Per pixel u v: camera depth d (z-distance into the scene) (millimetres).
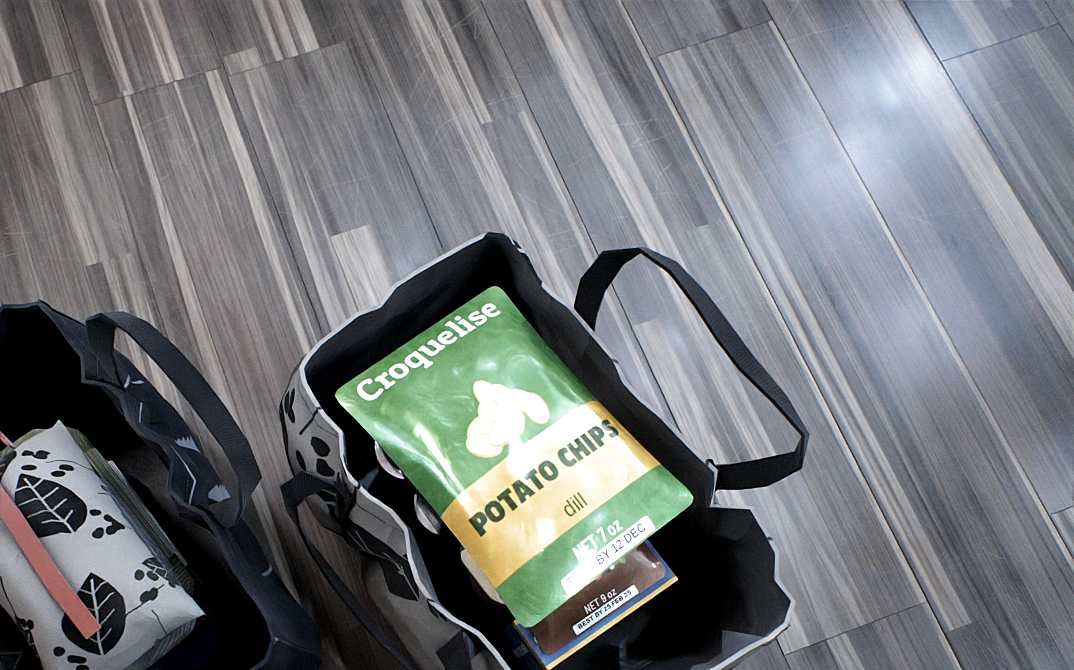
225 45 1134
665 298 1048
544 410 669
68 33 1138
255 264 1058
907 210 1076
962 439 1005
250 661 938
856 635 952
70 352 899
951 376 1024
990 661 945
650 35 1138
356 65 1126
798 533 979
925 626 954
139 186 1084
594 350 718
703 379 1023
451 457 661
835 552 974
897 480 994
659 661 921
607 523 655
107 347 698
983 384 1022
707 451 1002
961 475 995
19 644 740
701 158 1094
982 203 1079
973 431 1008
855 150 1097
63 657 631
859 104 1113
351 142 1099
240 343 1034
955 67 1126
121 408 763
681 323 1040
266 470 996
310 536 978
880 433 1007
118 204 1078
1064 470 997
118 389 726
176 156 1094
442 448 664
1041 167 1091
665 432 697
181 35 1137
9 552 629
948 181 1086
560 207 1077
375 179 1086
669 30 1139
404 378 695
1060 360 1029
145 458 993
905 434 1007
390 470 877
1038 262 1060
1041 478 994
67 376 931
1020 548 975
